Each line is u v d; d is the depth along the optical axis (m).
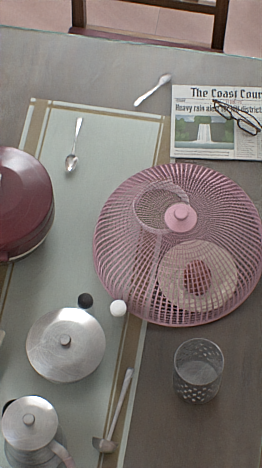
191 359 2.280
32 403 2.039
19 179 2.312
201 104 2.583
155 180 2.353
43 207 2.295
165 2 2.970
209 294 2.267
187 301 2.339
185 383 2.159
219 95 2.594
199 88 2.604
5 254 2.283
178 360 2.237
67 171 2.497
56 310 2.263
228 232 2.286
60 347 2.213
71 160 2.517
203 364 2.282
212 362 2.261
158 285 2.262
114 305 2.268
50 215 2.323
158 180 2.348
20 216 2.277
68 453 2.029
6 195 2.294
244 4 3.697
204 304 2.332
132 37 3.072
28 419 2.005
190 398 2.216
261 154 2.516
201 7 2.958
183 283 2.257
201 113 2.571
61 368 2.196
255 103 2.582
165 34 3.640
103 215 2.444
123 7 3.695
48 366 2.200
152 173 2.392
